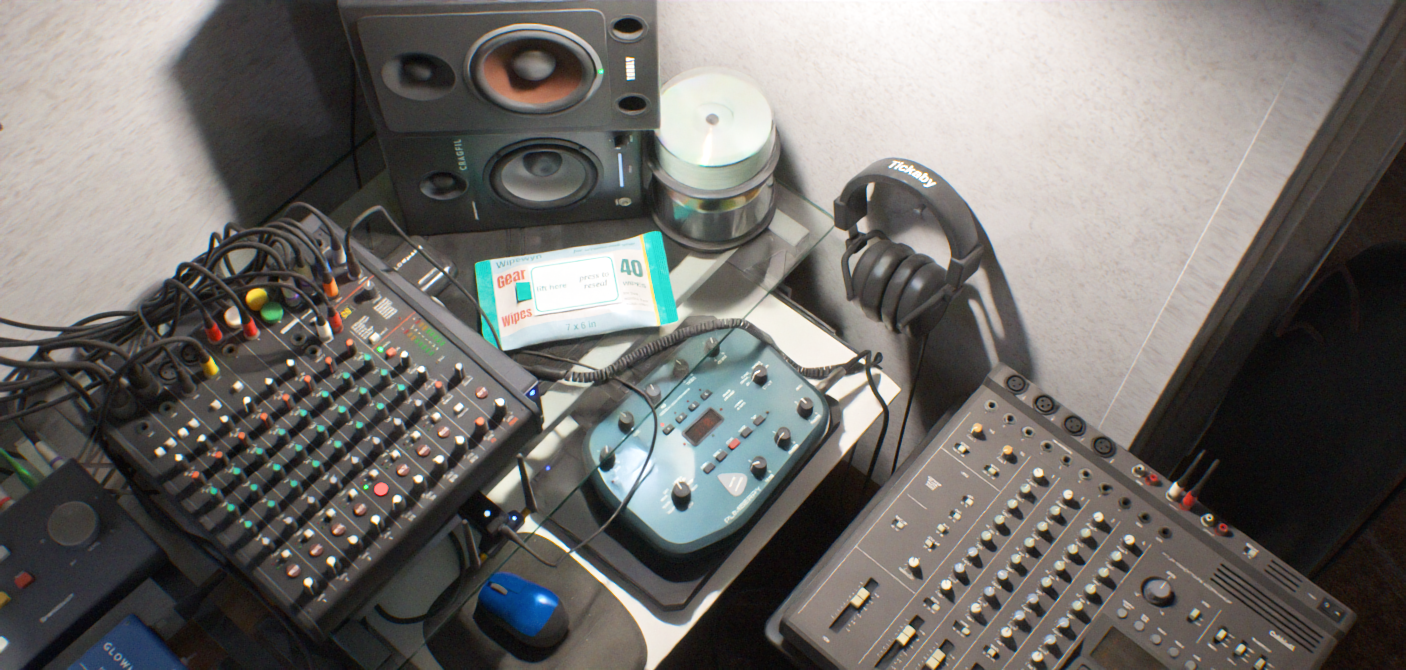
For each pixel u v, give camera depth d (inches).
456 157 55.36
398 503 46.47
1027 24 46.21
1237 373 64.19
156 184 54.96
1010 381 57.53
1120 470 55.52
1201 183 45.78
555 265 57.61
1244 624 52.77
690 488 56.31
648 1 47.81
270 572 45.79
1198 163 45.26
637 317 56.71
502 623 55.06
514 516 51.49
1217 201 45.84
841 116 56.77
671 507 55.88
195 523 47.42
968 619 53.86
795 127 59.56
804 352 62.70
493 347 52.57
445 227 59.21
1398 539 84.40
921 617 54.06
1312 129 41.23
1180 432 70.14
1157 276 50.36
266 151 58.98
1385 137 49.96
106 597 49.95
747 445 57.36
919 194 54.12
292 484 46.48
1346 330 54.53
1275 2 39.15
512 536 50.38
